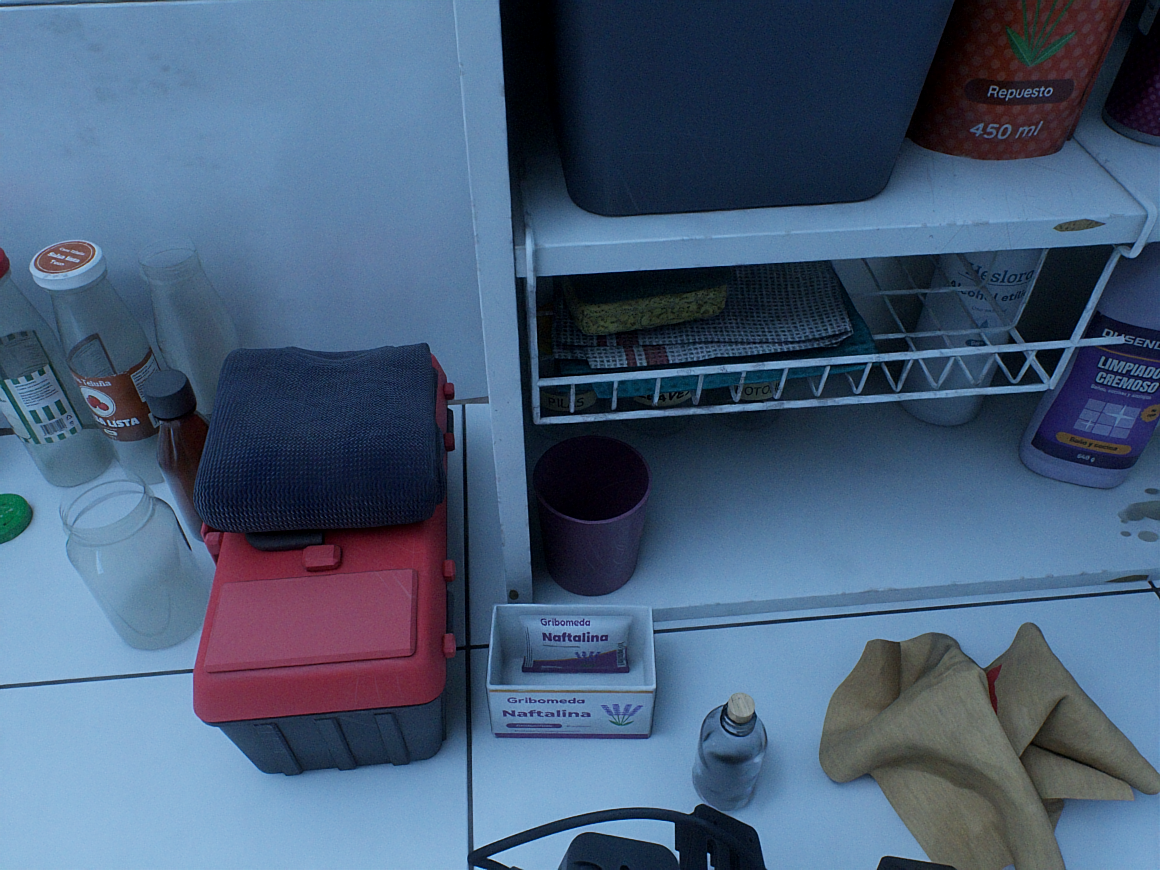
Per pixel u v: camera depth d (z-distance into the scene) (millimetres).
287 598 532
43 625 674
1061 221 458
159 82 616
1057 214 459
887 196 471
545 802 581
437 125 656
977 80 470
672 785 589
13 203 666
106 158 650
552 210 461
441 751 605
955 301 715
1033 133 491
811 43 399
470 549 724
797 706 628
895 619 678
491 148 399
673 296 529
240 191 677
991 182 481
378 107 643
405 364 635
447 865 554
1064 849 561
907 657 651
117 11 583
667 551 700
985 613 682
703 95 411
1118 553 699
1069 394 699
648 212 456
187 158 655
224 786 588
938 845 558
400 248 724
